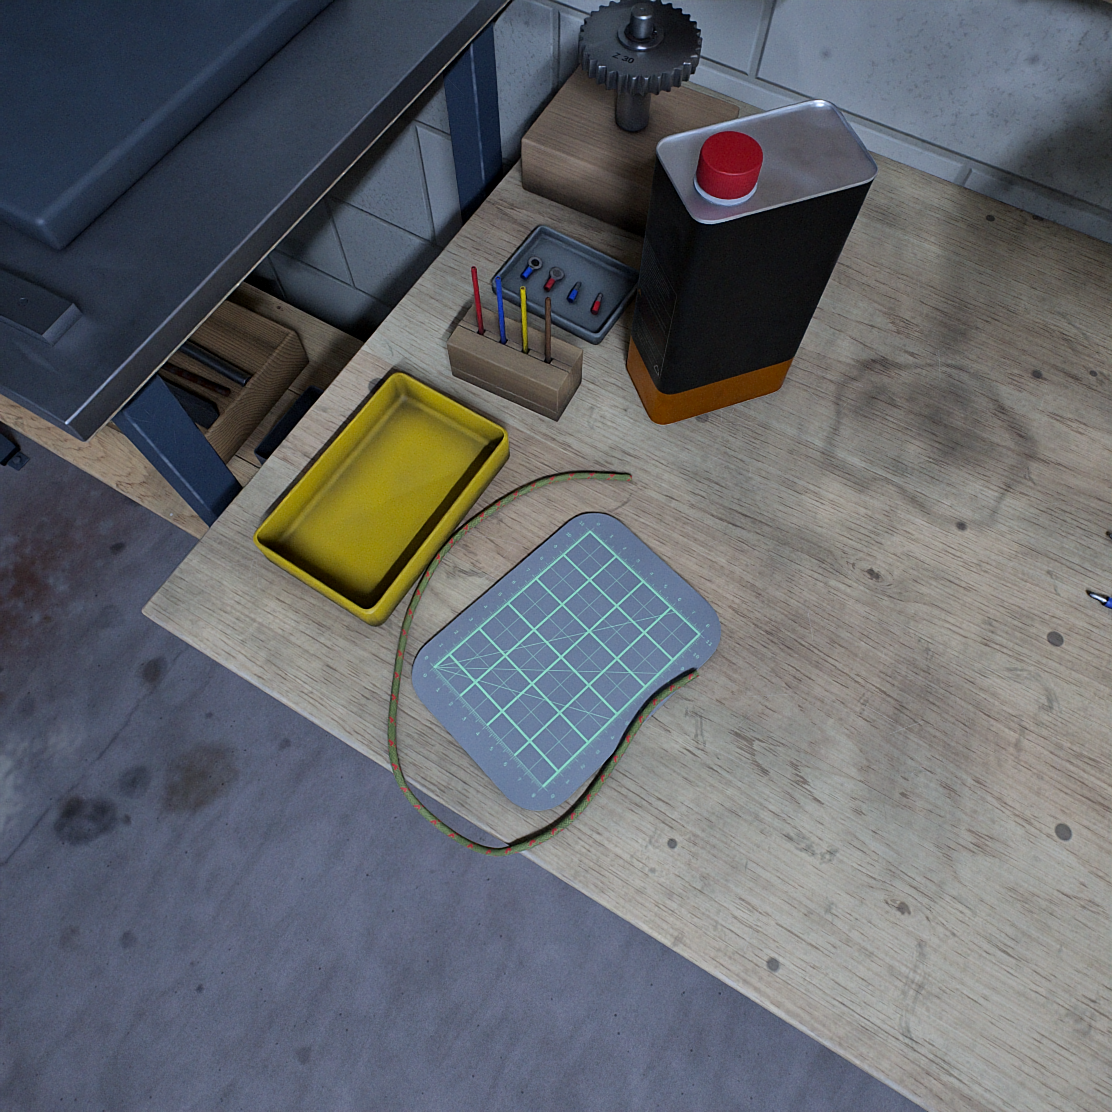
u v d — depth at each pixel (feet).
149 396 1.967
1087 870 1.531
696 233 1.379
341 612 1.737
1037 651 1.704
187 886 3.882
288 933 3.800
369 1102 3.532
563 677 1.669
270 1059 3.596
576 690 1.658
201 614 1.735
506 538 1.808
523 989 3.708
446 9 2.189
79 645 4.365
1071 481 1.868
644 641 1.700
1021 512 1.835
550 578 1.757
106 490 4.745
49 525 4.653
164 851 3.945
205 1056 3.600
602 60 1.867
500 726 1.628
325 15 2.179
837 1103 3.532
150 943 3.783
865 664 1.692
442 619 1.731
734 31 2.229
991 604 1.746
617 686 1.661
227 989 3.706
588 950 3.773
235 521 1.824
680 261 1.463
